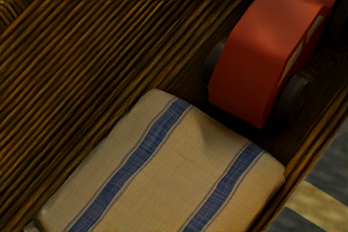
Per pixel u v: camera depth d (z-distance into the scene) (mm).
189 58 588
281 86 538
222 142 547
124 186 536
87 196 533
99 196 533
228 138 548
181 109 556
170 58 589
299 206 316
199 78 580
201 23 602
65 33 498
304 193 319
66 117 546
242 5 608
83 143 559
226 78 530
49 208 528
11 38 455
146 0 558
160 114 554
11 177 525
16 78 479
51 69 505
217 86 534
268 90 521
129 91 577
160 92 563
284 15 530
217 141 548
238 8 607
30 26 464
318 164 325
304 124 560
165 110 555
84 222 526
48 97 517
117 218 527
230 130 552
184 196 532
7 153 509
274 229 312
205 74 552
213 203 527
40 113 518
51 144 544
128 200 532
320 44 590
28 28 464
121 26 548
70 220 526
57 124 541
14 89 483
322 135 556
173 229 521
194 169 540
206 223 520
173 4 589
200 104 570
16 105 493
